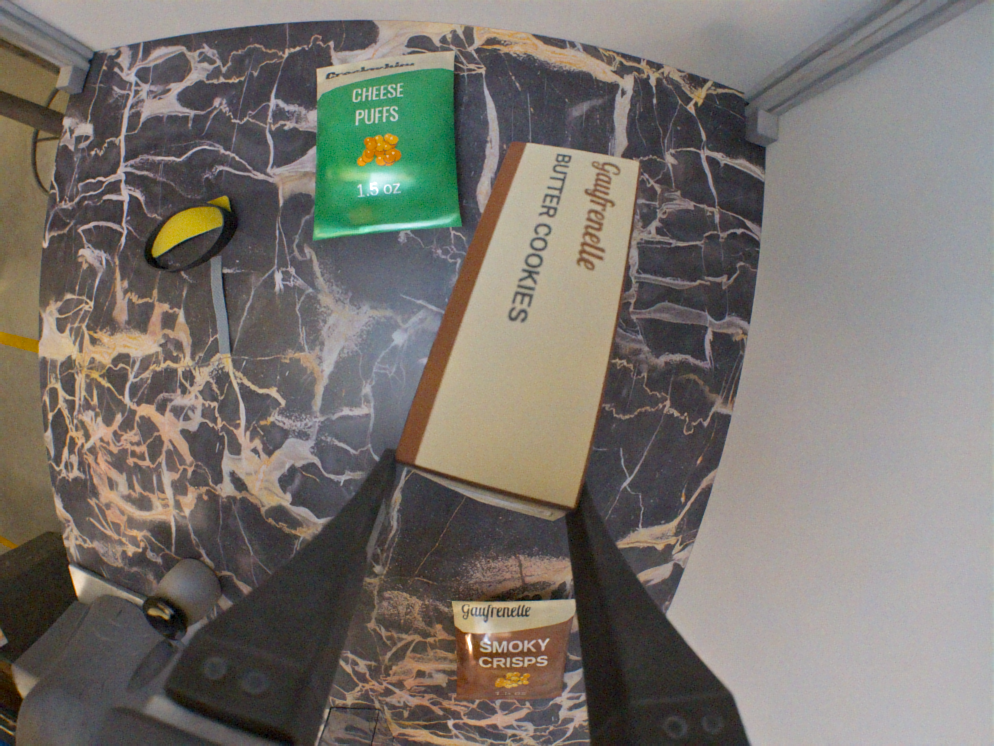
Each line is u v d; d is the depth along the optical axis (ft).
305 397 1.317
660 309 1.307
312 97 1.185
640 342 1.319
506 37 1.175
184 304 1.263
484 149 1.229
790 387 1.065
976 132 0.455
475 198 1.250
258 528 1.378
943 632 0.423
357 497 0.338
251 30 1.133
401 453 0.409
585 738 1.578
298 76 1.172
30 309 3.419
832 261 0.921
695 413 1.356
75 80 1.060
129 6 0.872
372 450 1.344
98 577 1.392
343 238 1.254
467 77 1.194
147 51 1.114
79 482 1.345
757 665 0.880
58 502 1.358
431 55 1.117
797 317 1.065
